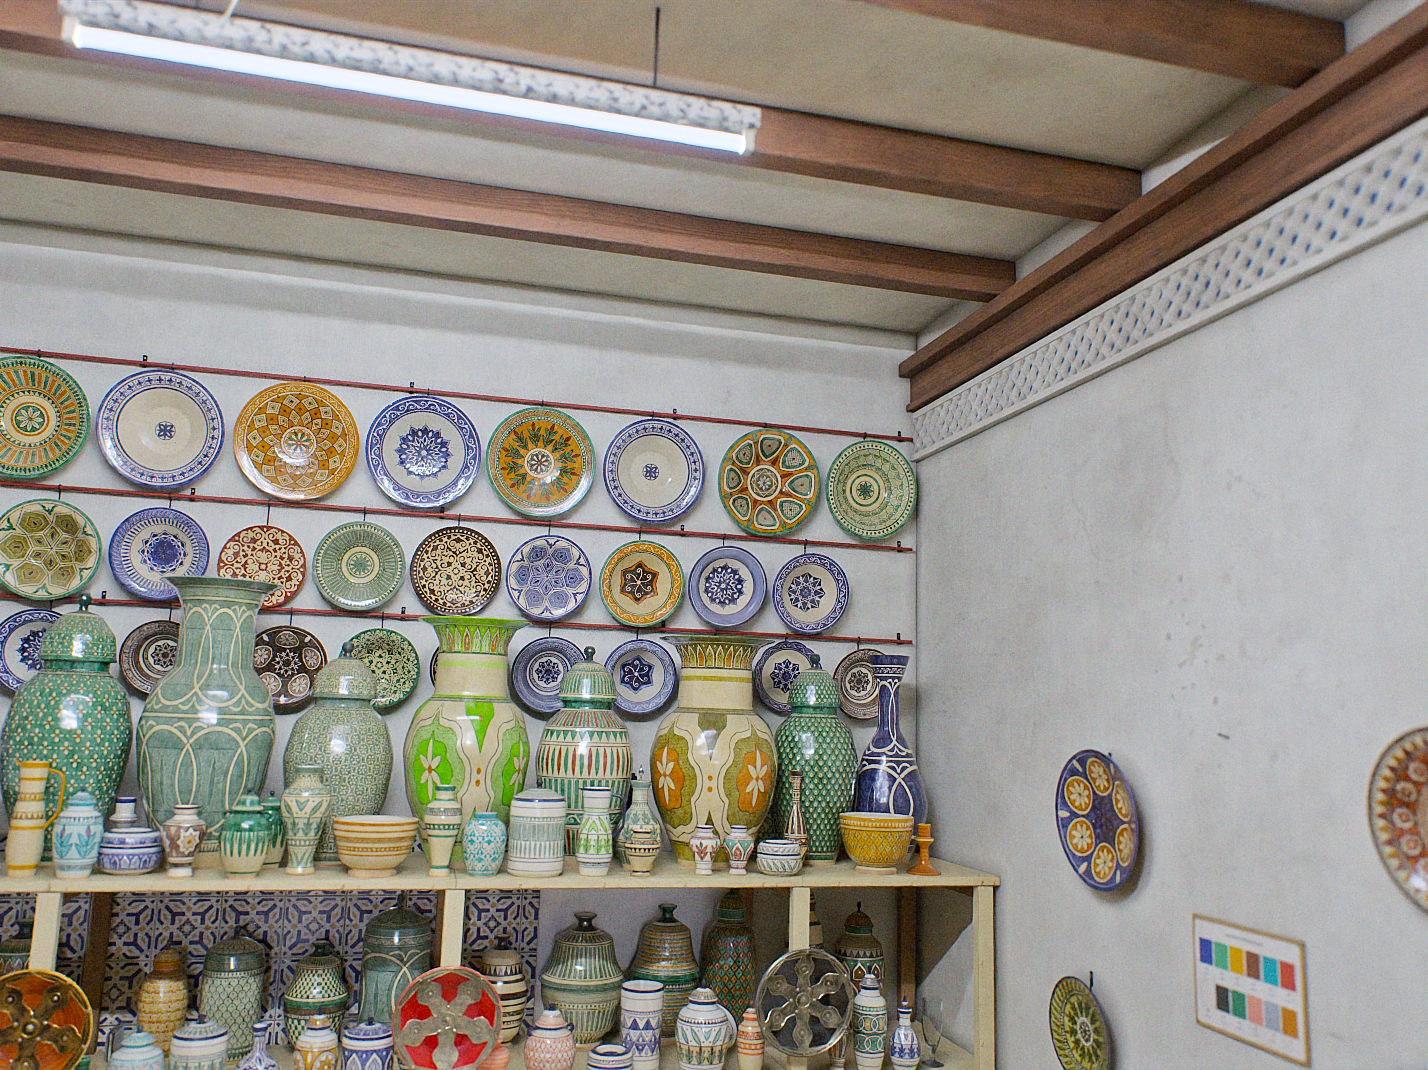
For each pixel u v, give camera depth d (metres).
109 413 3.254
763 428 3.744
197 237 3.429
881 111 2.596
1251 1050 2.263
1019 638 3.237
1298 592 2.229
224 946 3.058
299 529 3.425
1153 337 2.689
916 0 2.014
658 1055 3.030
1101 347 2.905
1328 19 2.205
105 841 2.738
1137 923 2.636
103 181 2.825
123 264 3.407
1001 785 3.276
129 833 2.751
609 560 3.559
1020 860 3.148
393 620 3.456
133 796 3.204
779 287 3.678
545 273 3.624
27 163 2.742
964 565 3.593
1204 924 2.410
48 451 3.236
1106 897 2.758
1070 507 3.031
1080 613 2.950
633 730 3.595
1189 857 2.480
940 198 3.018
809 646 3.788
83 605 2.992
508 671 3.522
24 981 2.562
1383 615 2.030
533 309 3.714
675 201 3.085
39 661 3.175
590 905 3.482
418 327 3.608
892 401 4.001
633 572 3.638
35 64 2.515
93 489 3.269
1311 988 2.128
